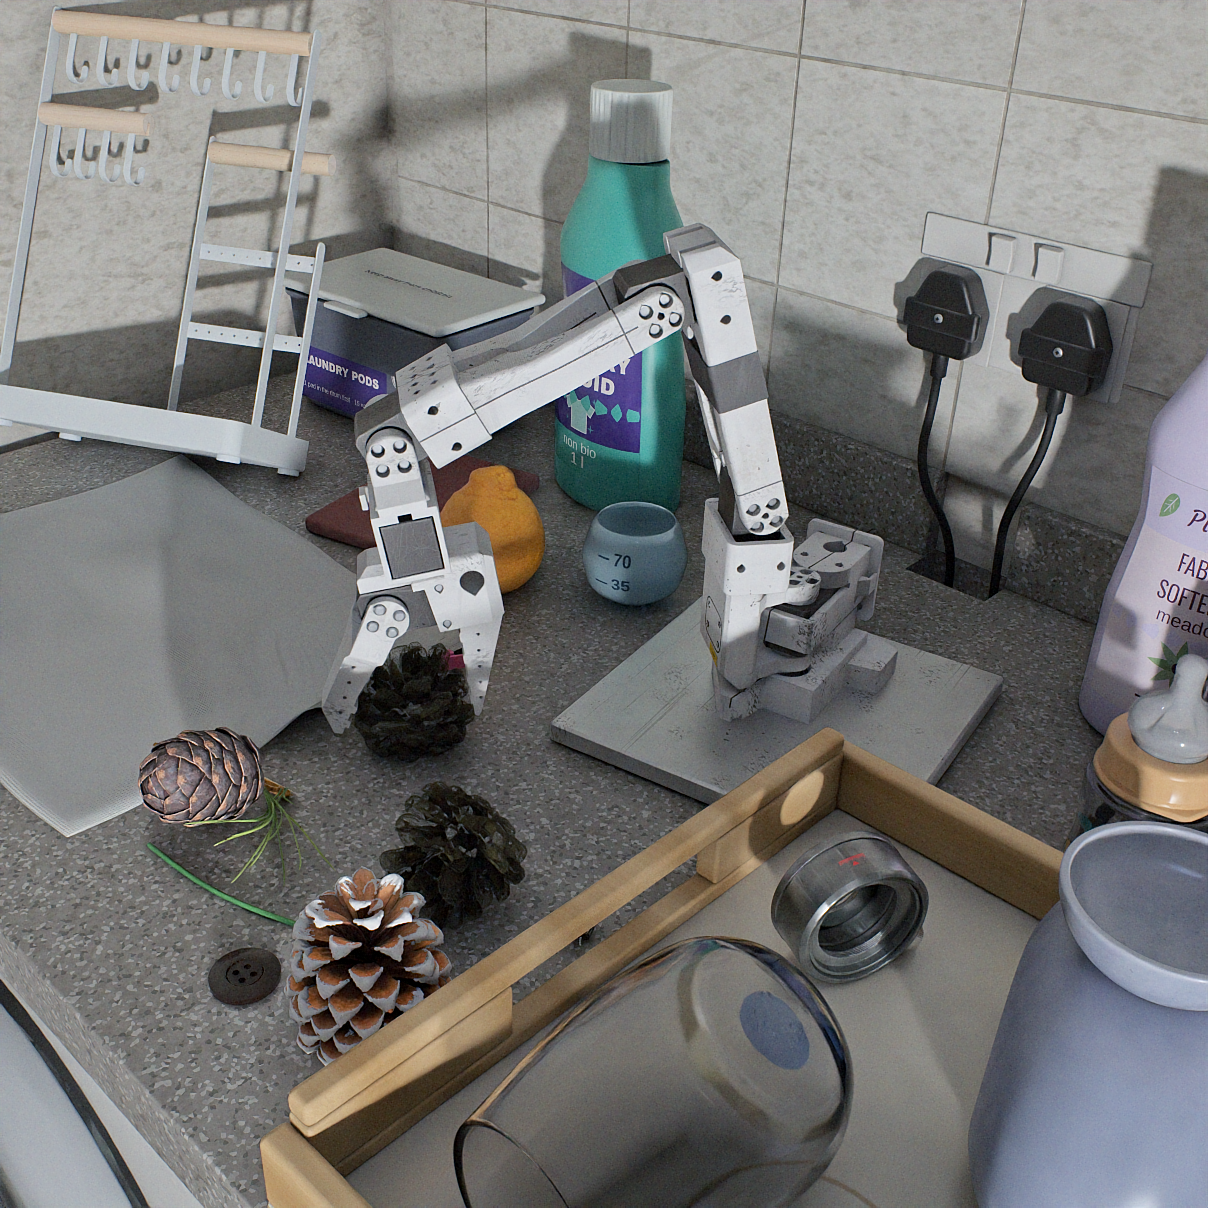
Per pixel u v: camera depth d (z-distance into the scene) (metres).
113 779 0.686
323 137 1.147
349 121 1.159
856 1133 0.481
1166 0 0.707
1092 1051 0.394
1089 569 0.840
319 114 1.136
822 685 0.724
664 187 0.860
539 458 1.046
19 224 0.989
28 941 0.589
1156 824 0.441
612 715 0.726
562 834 0.662
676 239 0.612
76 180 1.008
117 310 1.070
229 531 0.923
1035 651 0.823
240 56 1.065
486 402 0.604
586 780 0.699
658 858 0.539
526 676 0.782
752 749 0.704
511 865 0.604
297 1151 0.431
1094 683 0.741
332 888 0.624
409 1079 0.465
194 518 0.940
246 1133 0.508
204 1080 0.528
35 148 0.951
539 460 1.043
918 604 0.868
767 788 0.581
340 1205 0.414
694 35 0.922
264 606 0.838
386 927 0.509
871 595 0.756
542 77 1.033
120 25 0.933
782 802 0.594
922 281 0.864
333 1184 0.421
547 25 1.011
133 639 0.801
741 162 0.931
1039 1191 0.387
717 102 0.928
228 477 1.000
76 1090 0.836
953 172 0.824
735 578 0.670
